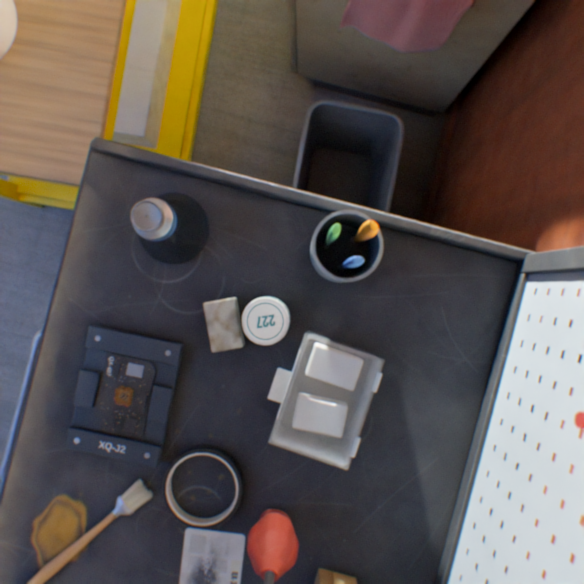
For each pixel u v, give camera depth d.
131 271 0.530
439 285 0.528
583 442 0.355
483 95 1.083
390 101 1.356
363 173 1.386
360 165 1.386
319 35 1.085
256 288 0.529
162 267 0.530
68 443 0.515
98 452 0.515
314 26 1.054
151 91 1.144
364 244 0.523
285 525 0.471
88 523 0.531
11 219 1.398
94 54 0.742
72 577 0.531
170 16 1.183
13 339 1.399
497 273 0.527
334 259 0.524
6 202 1.398
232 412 0.530
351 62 1.170
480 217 0.890
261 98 1.392
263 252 0.529
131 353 0.514
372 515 0.529
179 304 0.530
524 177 0.737
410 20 0.796
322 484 0.529
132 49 1.144
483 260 0.527
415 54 1.059
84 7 0.742
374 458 0.529
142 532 0.531
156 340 0.514
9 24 0.730
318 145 1.356
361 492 0.529
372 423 0.528
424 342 0.528
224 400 0.530
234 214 0.529
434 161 1.363
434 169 1.335
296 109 1.391
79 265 0.531
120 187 0.530
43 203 1.259
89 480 0.531
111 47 0.741
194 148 1.394
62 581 0.531
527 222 0.685
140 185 0.530
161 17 1.143
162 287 0.530
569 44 0.700
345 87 1.317
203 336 0.530
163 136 1.245
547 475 0.388
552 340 0.432
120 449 0.515
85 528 0.531
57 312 0.531
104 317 0.531
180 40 1.244
